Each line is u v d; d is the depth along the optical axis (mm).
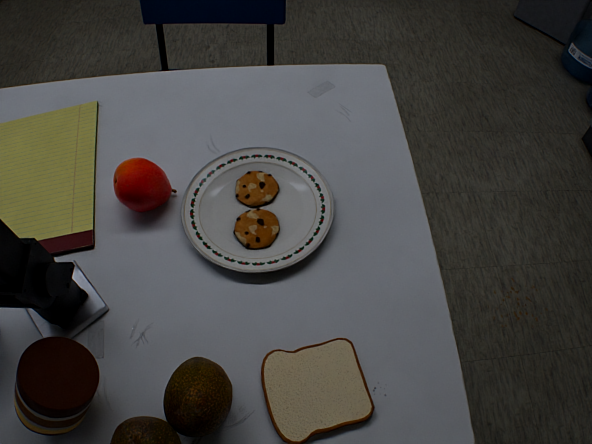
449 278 1411
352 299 568
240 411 494
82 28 2130
